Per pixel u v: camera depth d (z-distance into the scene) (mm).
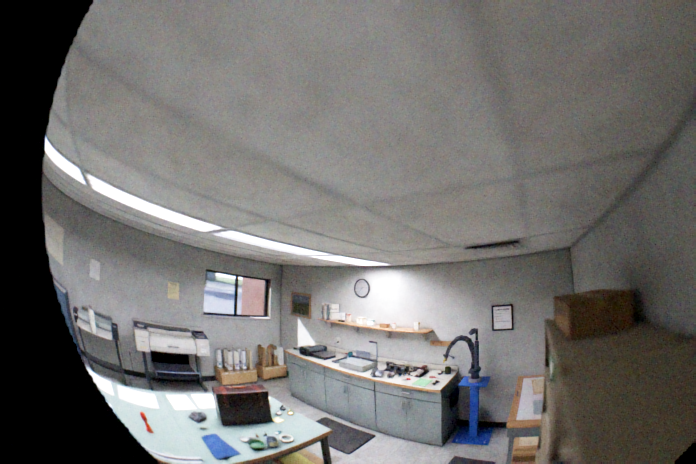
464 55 337
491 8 258
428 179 761
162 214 1189
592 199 988
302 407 2651
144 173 618
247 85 356
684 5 144
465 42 314
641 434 125
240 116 431
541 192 885
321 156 612
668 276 542
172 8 169
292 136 520
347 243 1842
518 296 2816
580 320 802
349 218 1169
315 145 562
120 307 1494
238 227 1422
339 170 691
